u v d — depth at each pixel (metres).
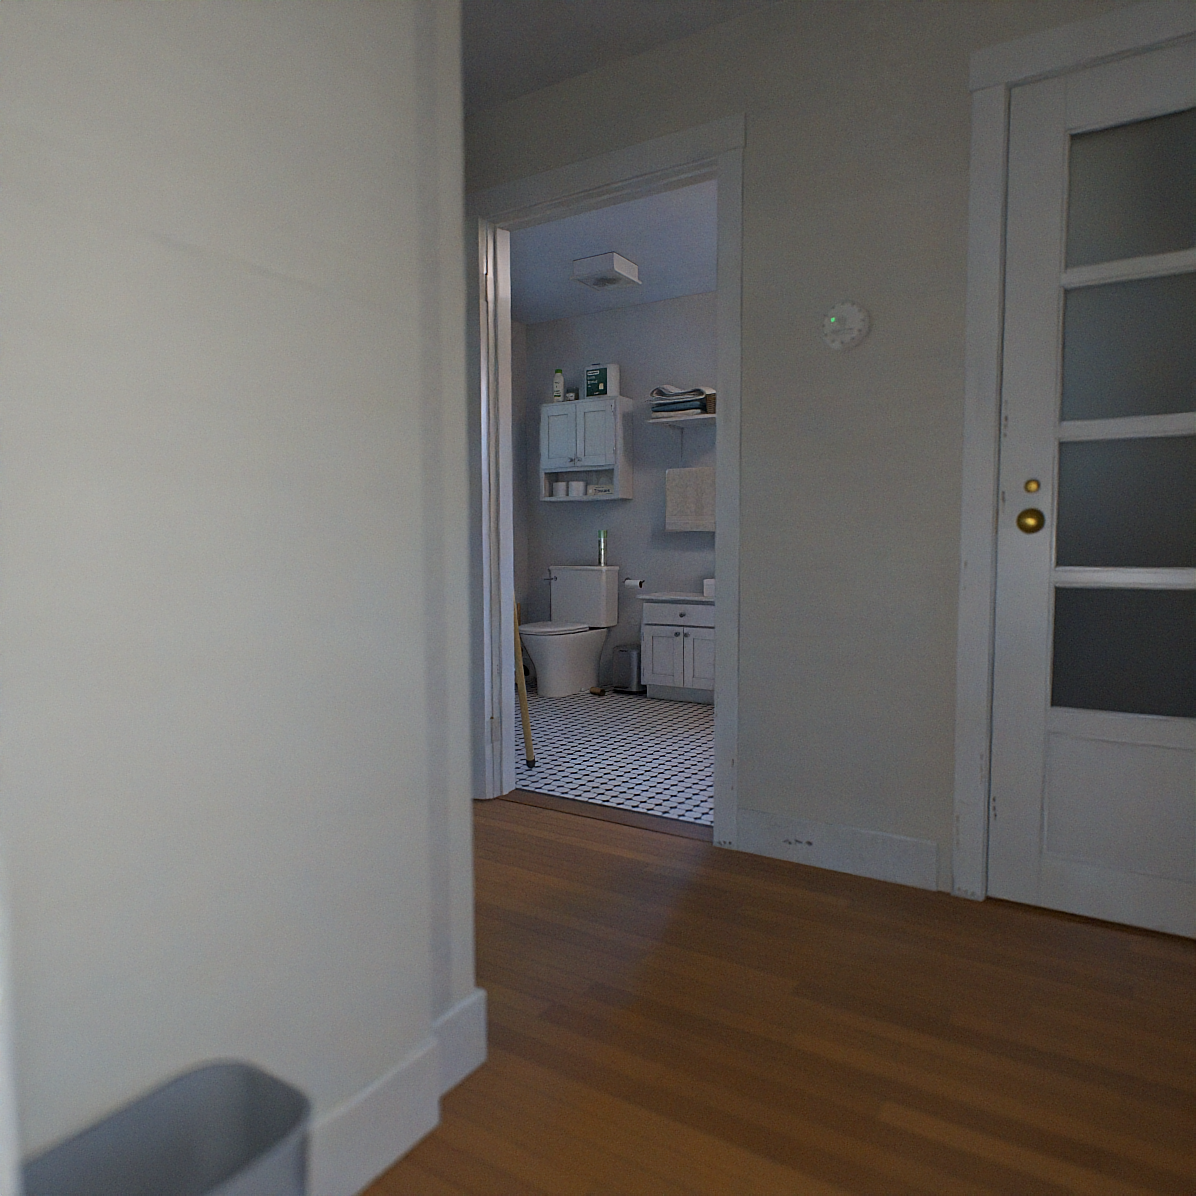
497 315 2.880
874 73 2.137
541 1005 1.637
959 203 2.049
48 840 0.819
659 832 2.615
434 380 1.314
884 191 2.141
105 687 0.861
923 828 2.184
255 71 0.984
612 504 5.278
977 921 1.994
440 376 1.325
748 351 2.363
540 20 2.330
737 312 2.355
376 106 1.143
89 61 0.827
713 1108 1.337
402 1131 1.231
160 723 0.912
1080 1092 1.373
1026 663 2.030
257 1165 0.779
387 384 1.177
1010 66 1.955
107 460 0.855
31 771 0.804
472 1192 1.165
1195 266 1.810
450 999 1.396
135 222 0.871
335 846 1.125
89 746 0.849
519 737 3.908
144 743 0.897
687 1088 1.386
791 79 2.251
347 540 1.125
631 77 2.509
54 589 0.816
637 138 2.510
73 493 0.828
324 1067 1.122
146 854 0.903
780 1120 1.308
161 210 0.894
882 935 1.924
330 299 1.088
